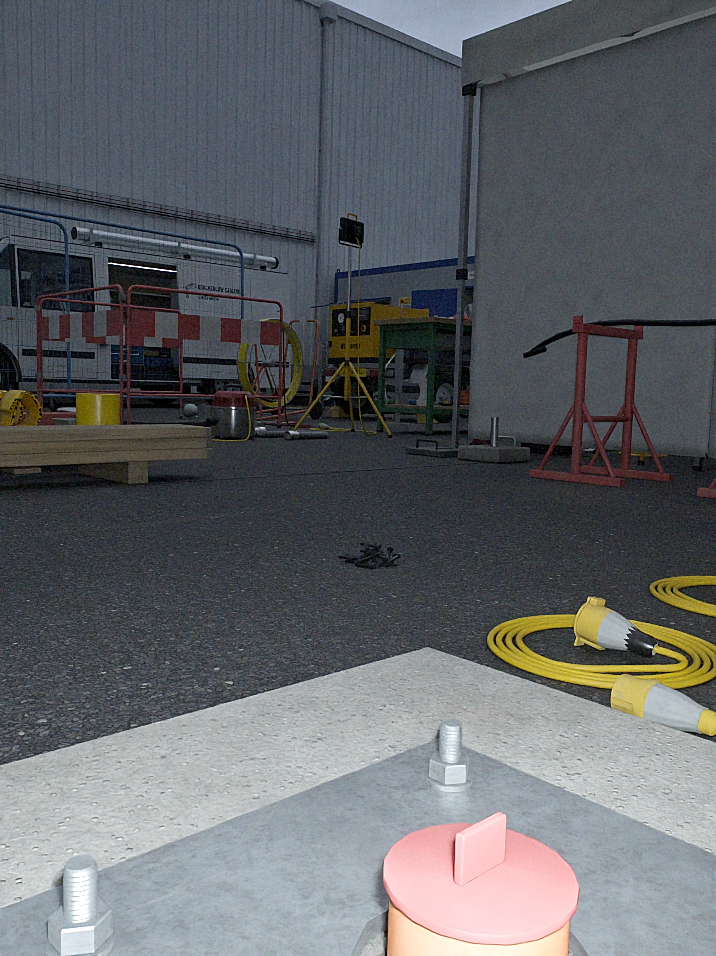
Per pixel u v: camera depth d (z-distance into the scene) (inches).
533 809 16.18
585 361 129.55
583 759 19.20
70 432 107.09
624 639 43.50
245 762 18.56
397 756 18.34
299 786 17.52
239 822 15.40
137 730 20.10
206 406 284.35
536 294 178.66
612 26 159.74
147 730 20.11
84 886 11.65
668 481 135.68
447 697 22.82
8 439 101.90
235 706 21.76
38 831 15.50
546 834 15.28
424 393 258.24
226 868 13.93
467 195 189.34
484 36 182.02
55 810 16.27
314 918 12.68
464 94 187.16
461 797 16.58
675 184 155.05
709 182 150.42
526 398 181.74
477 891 11.11
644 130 159.02
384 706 22.05
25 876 14.09
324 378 368.15
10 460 101.96
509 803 16.39
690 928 12.70
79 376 401.04
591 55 166.28
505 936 10.24
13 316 377.59
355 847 14.67
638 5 155.80
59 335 259.19
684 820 16.57
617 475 142.27
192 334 243.11
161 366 440.38
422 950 10.71
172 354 449.71
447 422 352.52
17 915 12.56
